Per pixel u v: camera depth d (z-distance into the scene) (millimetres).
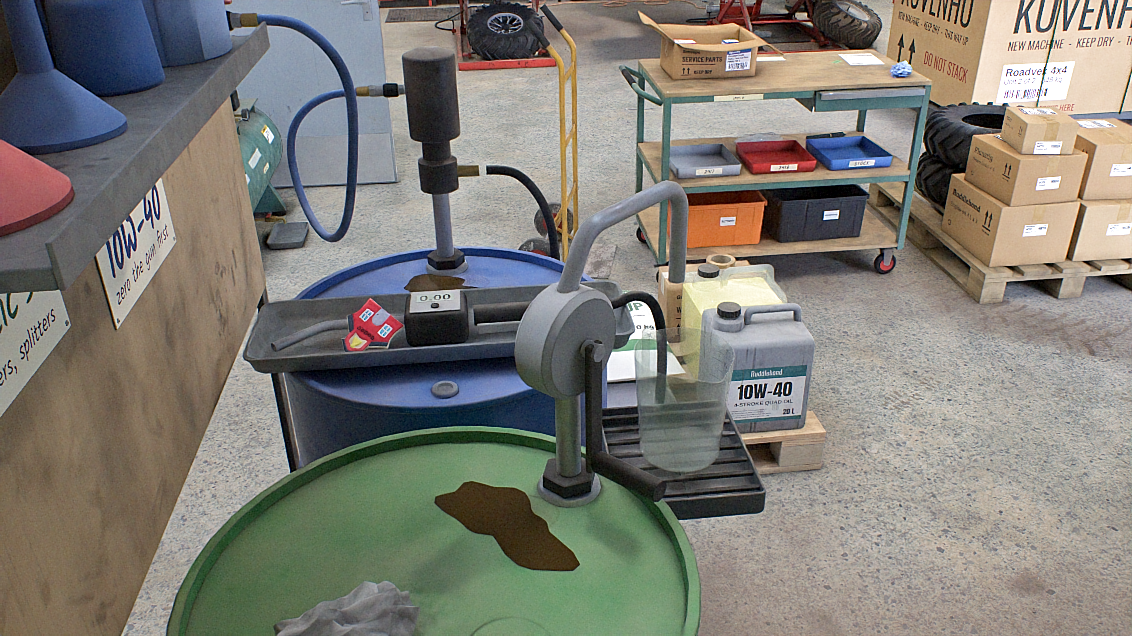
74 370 954
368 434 1375
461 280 1725
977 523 2671
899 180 3894
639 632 967
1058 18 5532
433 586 1030
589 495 1153
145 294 1167
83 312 984
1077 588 2441
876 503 2756
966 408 3192
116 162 674
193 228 1380
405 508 1149
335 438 1413
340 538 1103
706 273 2973
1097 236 3854
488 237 4595
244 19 1166
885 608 2389
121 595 1034
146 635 2352
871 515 2708
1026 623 2338
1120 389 3282
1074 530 2639
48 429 890
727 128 6168
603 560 1062
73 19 812
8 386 817
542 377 1028
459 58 7877
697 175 3839
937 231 4212
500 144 5942
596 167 5510
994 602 2402
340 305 1558
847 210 4030
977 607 2387
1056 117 3699
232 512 2769
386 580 1040
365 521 1129
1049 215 3780
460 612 995
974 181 3957
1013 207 3741
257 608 1006
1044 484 2822
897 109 6497
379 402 1334
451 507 1148
